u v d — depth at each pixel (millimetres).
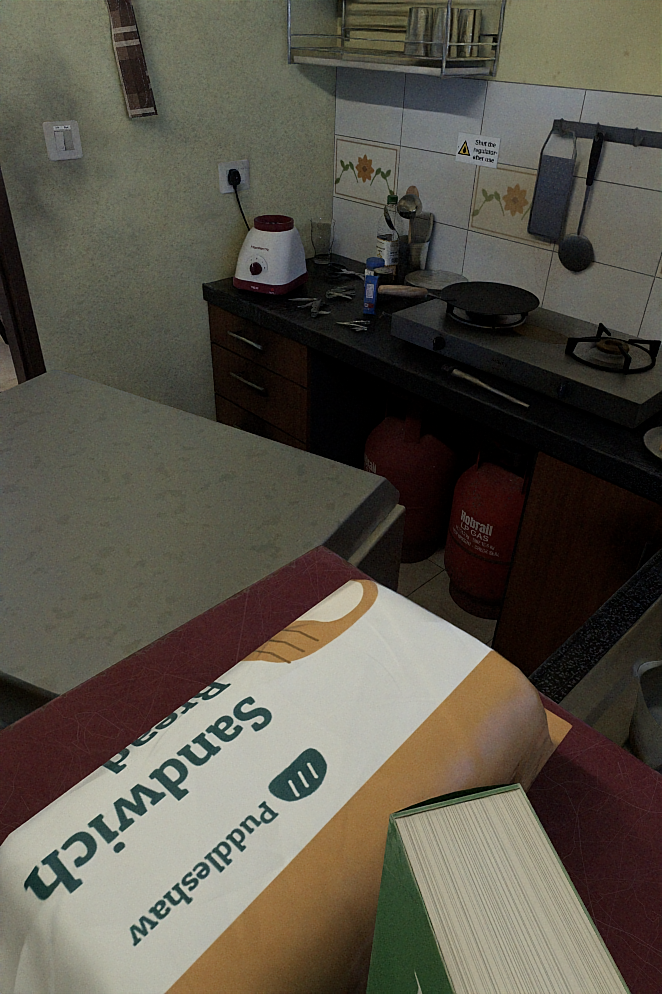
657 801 325
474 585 2083
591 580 1595
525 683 253
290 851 195
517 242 2037
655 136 1666
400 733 228
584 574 1603
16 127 1689
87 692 367
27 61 1646
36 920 186
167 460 1080
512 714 244
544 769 337
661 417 1576
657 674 867
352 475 1060
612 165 1764
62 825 200
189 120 1991
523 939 101
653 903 287
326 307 2110
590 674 939
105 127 1836
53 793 319
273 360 2156
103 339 2094
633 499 1438
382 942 133
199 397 2453
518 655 1864
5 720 775
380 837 202
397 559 1201
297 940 179
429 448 2143
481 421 1633
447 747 227
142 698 365
